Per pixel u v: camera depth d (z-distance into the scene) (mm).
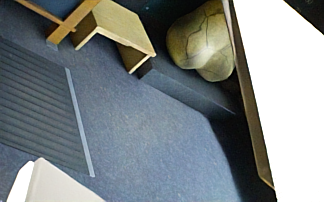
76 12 2536
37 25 2630
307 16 3663
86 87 2602
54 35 2596
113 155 2408
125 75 2968
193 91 3223
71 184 82
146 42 2967
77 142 2264
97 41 2981
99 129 2458
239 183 3143
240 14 59
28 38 2499
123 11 3010
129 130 2639
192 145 3018
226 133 3462
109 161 2357
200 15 3155
